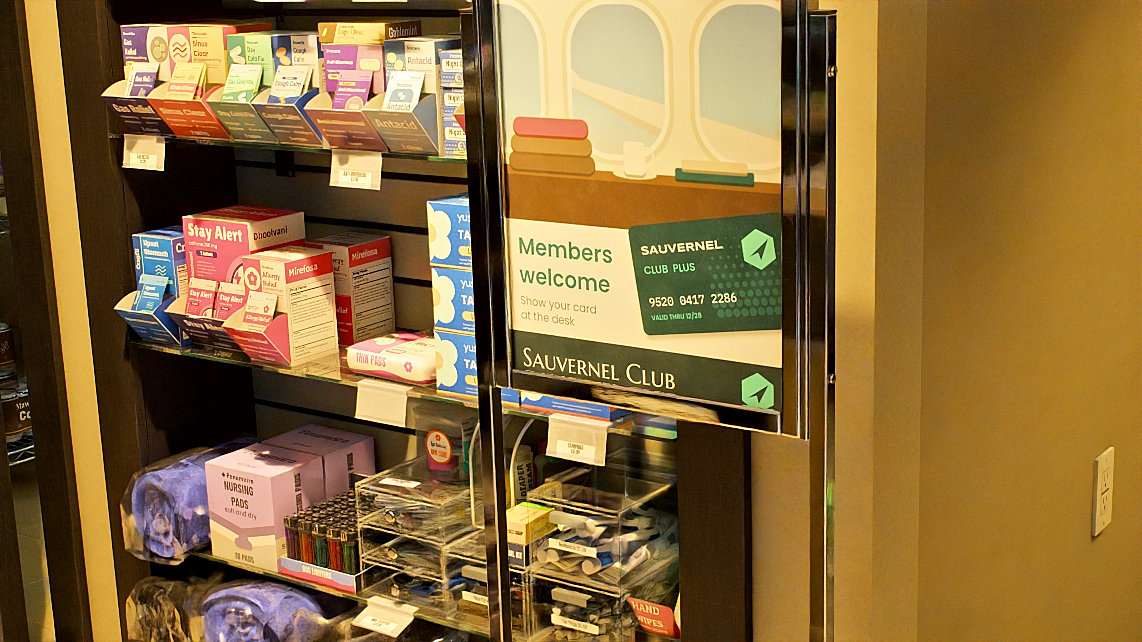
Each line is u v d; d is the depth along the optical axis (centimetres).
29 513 391.6
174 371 249.1
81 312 249.3
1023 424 212.0
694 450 186.5
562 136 164.0
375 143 206.2
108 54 232.9
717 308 157.7
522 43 164.5
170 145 243.7
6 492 259.1
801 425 153.7
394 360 213.5
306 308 225.3
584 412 197.1
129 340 241.5
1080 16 212.7
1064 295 219.5
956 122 183.8
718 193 154.9
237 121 217.6
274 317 231.8
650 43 155.8
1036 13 200.0
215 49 220.2
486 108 167.6
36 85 244.3
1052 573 228.0
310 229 247.8
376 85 205.0
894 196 172.6
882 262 172.0
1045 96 205.6
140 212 240.6
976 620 205.9
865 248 170.8
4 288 436.1
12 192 250.1
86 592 262.9
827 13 143.8
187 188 247.3
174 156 244.6
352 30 206.2
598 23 158.7
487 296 172.7
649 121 157.7
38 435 259.2
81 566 261.5
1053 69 206.8
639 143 158.9
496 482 178.1
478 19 166.0
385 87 204.7
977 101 188.0
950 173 184.0
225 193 253.5
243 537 236.1
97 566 260.4
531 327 171.5
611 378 166.9
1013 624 217.2
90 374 251.2
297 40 211.7
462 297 204.2
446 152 201.3
